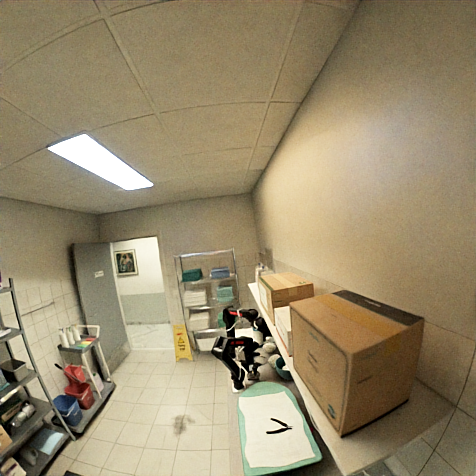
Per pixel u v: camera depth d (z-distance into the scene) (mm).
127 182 1825
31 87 425
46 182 1309
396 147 447
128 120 906
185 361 2827
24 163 899
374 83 447
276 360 1211
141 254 4505
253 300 3316
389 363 307
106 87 621
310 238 1193
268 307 1103
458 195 285
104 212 3049
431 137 323
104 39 394
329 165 849
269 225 2308
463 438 154
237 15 424
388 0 240
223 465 1031
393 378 309
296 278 1189
